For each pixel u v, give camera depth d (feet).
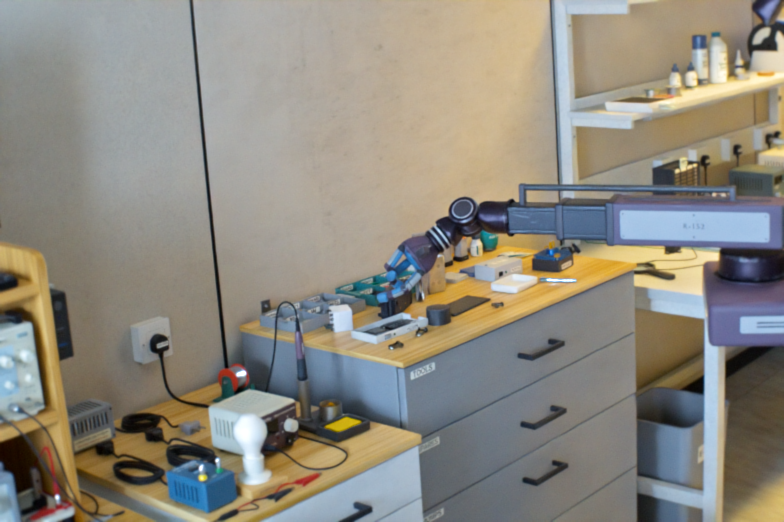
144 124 8.586
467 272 10.290
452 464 8.780
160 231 8.792
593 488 10.243
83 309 8.365
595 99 12.444
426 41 10.692
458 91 11.081
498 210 8.925
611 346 10.200
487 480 9.114
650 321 14.035
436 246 9.025
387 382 8.400
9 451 7.205
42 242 8.065
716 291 8.106
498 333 9.017
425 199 10.900
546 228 8.822
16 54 7.759
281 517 7.120
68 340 6.828
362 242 10.362
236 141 9.231
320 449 7.822
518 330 9.197
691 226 8.381
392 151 10.518
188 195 8.947
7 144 7.787
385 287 9.799
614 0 11.449
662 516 11.629
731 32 14.830
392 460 7.800
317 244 9.975
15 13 7.716
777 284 8.160
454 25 10.946
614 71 12.946
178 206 8.890
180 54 8.751
